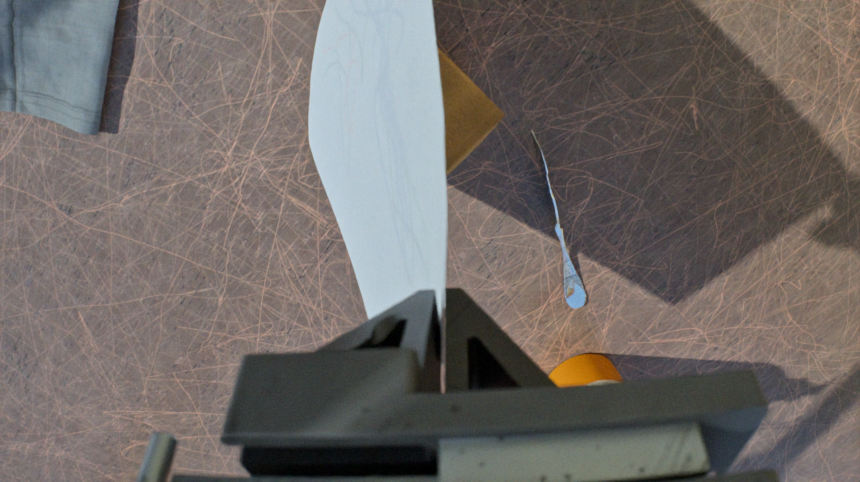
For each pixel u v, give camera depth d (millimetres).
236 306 480
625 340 544
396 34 221
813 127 460
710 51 420
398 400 86
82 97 375
